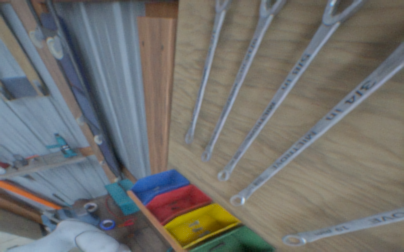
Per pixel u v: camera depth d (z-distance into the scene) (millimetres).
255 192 249
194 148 307
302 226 217
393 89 104
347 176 148
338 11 104
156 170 577
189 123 278
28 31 653
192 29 183
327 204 176
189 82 228
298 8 115
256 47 136
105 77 524
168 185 482
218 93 203
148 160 661
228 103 183
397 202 132
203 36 178
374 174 134
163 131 383
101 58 470
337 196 164
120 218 853
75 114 1004
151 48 262
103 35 394
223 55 173
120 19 327
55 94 891
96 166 1498
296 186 192
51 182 1460
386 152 122
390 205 137
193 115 237
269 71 149
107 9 328
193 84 225
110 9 321
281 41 132
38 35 552
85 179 1594
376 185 137
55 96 899
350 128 129
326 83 126
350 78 115
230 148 238
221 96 202
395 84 102
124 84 451
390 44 96
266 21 122
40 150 1140
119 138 808
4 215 1324
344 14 94
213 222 400
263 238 299
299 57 129
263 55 146
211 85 204
